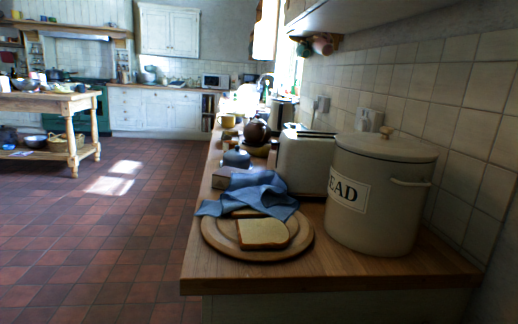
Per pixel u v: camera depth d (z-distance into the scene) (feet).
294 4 3.440
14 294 4.998
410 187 1.835
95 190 9.153
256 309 1.828
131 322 4.630
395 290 1.918
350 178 1.965
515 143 1.723
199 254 1.867
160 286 5.420
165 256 6.273
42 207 7.900
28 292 5.062
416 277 1.842
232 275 1.700
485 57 1.947
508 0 1.831
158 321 4.684
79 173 10.394
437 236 2.311
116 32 14.377
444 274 1.865
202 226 2.116
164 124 15.646
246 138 4.578
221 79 15.803
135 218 7.698
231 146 3.999
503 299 1.785
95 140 11.379
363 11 2.739
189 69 16.718
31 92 9.215
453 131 2.195
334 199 2.121
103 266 5.830
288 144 2.659
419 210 1.940
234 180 2.657
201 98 15.450
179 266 5.995
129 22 15.063
